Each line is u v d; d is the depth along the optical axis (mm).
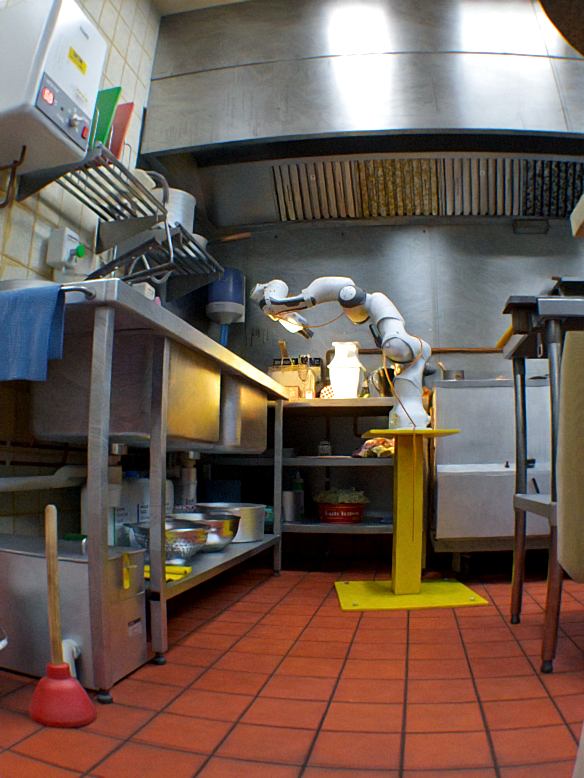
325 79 2590
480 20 2473
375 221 3585
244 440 2361
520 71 2409
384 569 2977
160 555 1444
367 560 3297
